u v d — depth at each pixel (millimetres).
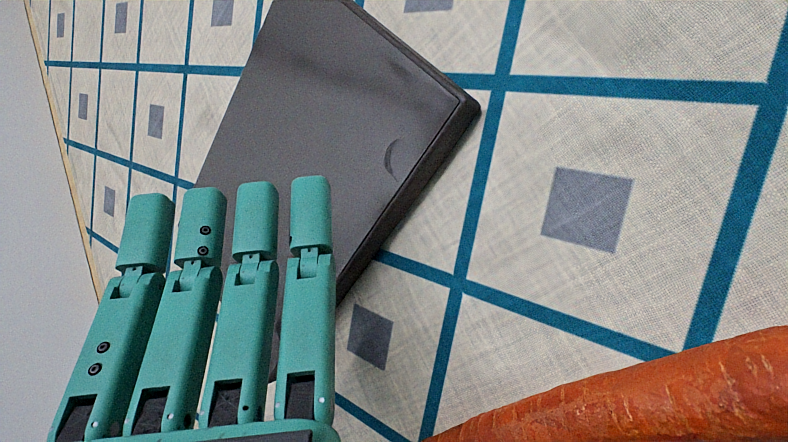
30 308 389
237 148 247
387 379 204
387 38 179
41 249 421
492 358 171
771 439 102
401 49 175
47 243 427
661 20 133
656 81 135
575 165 150
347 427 222
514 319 165
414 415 195
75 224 455
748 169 122
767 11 118
